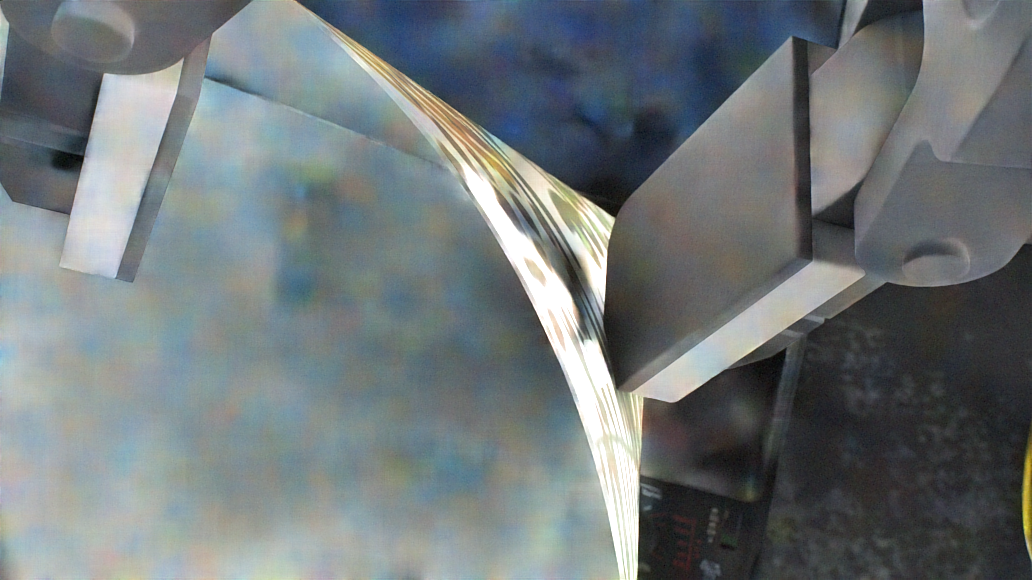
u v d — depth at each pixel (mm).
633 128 587
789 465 526
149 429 220
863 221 107
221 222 219
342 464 237
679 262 134
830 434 536
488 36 564
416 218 246
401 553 226
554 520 219
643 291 141
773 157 120
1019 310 577
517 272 111
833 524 508
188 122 101
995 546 501
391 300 252
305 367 239
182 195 210
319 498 231
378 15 565
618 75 568
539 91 581
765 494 451
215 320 227
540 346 268
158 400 221
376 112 202
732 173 127
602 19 549
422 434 246
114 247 120
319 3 566
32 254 200
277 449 232
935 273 108
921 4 112
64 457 210
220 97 190
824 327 573
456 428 249
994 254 108
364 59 115
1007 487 518
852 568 496
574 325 126
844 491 518
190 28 89
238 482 226
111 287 212
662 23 546
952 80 88
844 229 116
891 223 105
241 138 204
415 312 256
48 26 90
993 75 81
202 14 88
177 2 87
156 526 216
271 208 223
